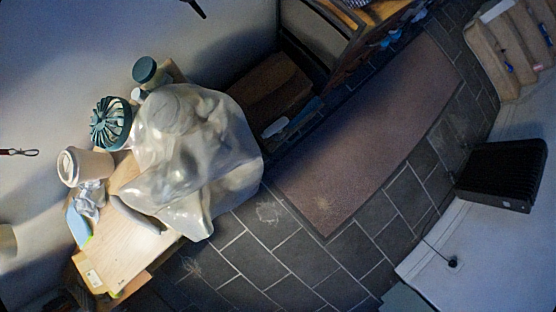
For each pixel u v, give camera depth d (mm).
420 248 985
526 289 239
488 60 993
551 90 518
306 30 506
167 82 348
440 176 1047
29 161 202
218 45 511
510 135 841
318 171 1042
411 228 1035
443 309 532
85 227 341
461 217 877
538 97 652
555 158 385
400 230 1035
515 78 879
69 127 276
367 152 1047
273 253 1029
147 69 290
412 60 1071
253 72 624
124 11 214
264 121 619
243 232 1036
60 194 352
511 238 466
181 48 410
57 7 108
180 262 1024
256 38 619
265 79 575
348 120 1053
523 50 687
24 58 105
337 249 1031
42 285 421
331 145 1048
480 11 1014
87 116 309
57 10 111
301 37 560
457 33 1095
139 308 994
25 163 192
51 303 404
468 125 1063
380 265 1026
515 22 664
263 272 1025
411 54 1073
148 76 292
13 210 183
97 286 438
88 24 175
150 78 300
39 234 314
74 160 243
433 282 714
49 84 175
